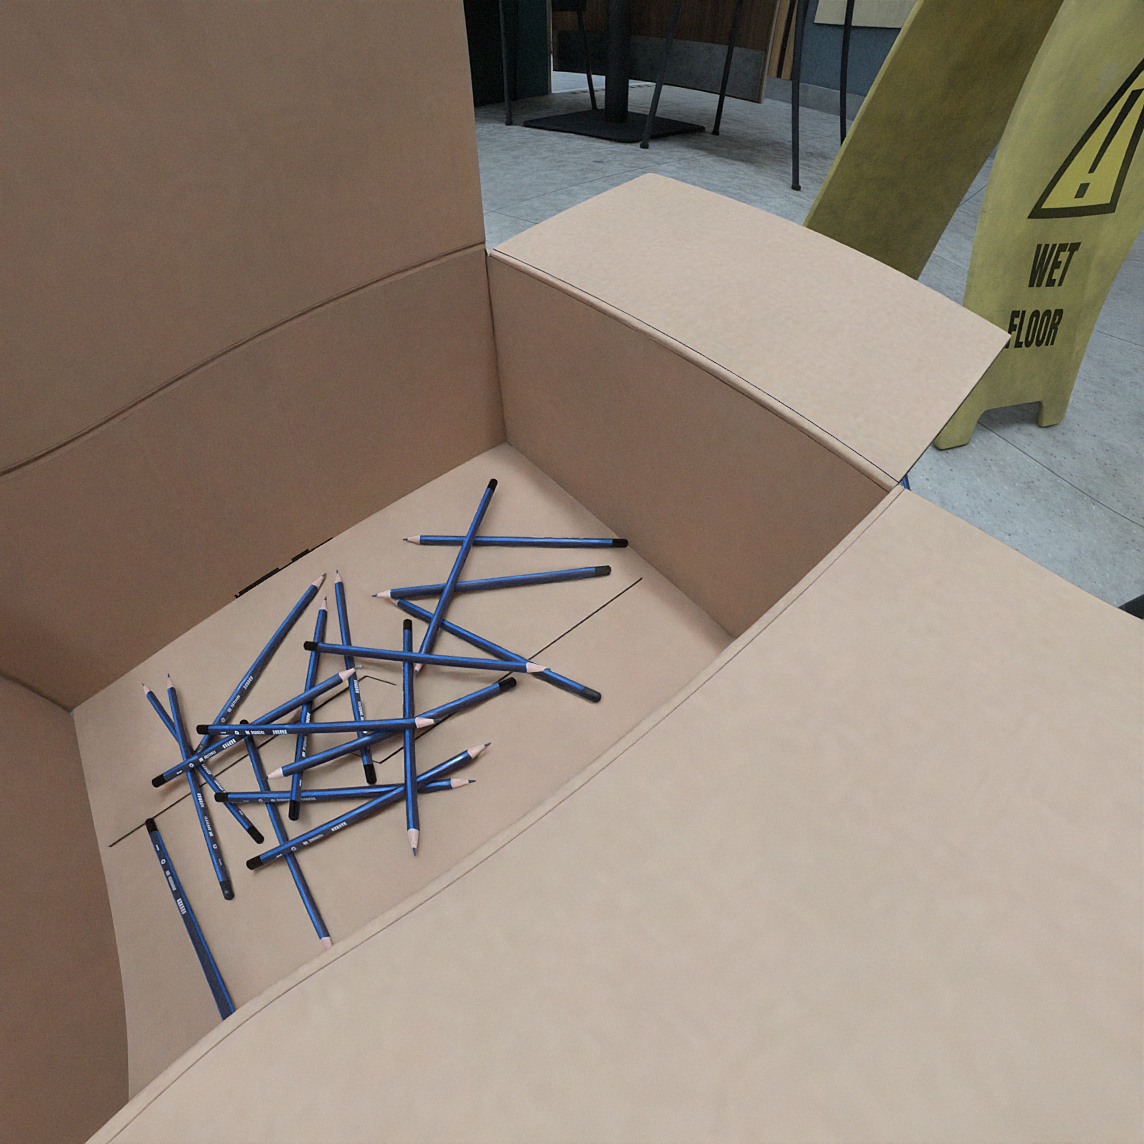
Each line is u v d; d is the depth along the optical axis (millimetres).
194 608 398
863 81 1983
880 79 462
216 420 330
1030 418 616
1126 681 145
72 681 343
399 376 413
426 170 319
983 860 119
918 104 495
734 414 296
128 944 264
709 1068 98
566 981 118
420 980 121
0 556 268
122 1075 229
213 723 345
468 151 327
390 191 314
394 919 134
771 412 275
